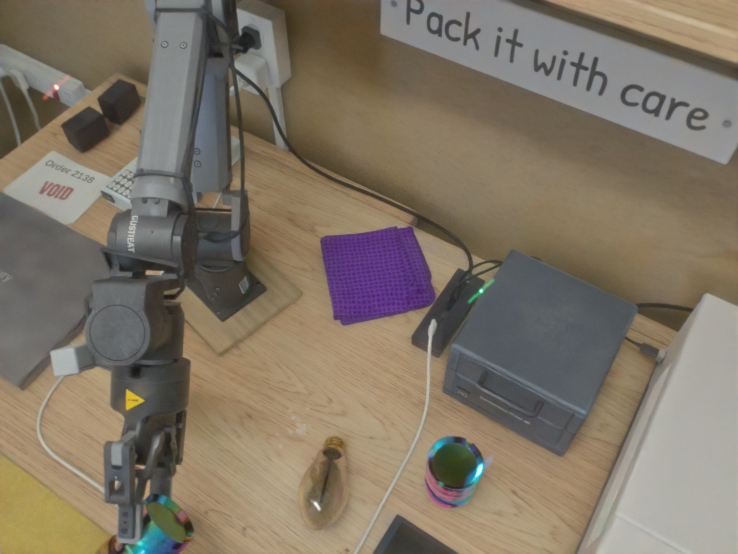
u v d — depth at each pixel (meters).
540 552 0.785
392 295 0.971
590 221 0.932
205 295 0.973
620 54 0.720
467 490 0.754
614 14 0.448
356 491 0.825
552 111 0.839
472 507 0.815
